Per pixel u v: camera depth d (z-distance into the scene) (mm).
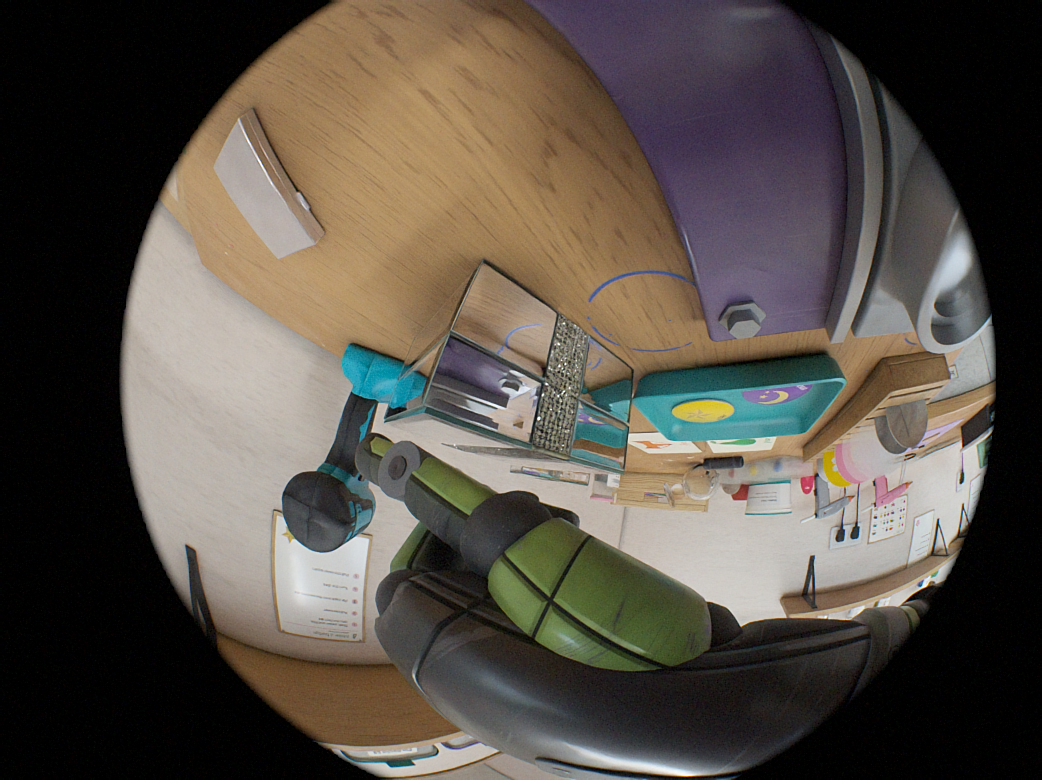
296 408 244
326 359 286
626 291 117
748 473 490
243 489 154
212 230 62
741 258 70
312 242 90
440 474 58
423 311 161
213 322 133
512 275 120
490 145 63
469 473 472
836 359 113
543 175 72
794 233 53
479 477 490
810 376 110
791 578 526
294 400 242
